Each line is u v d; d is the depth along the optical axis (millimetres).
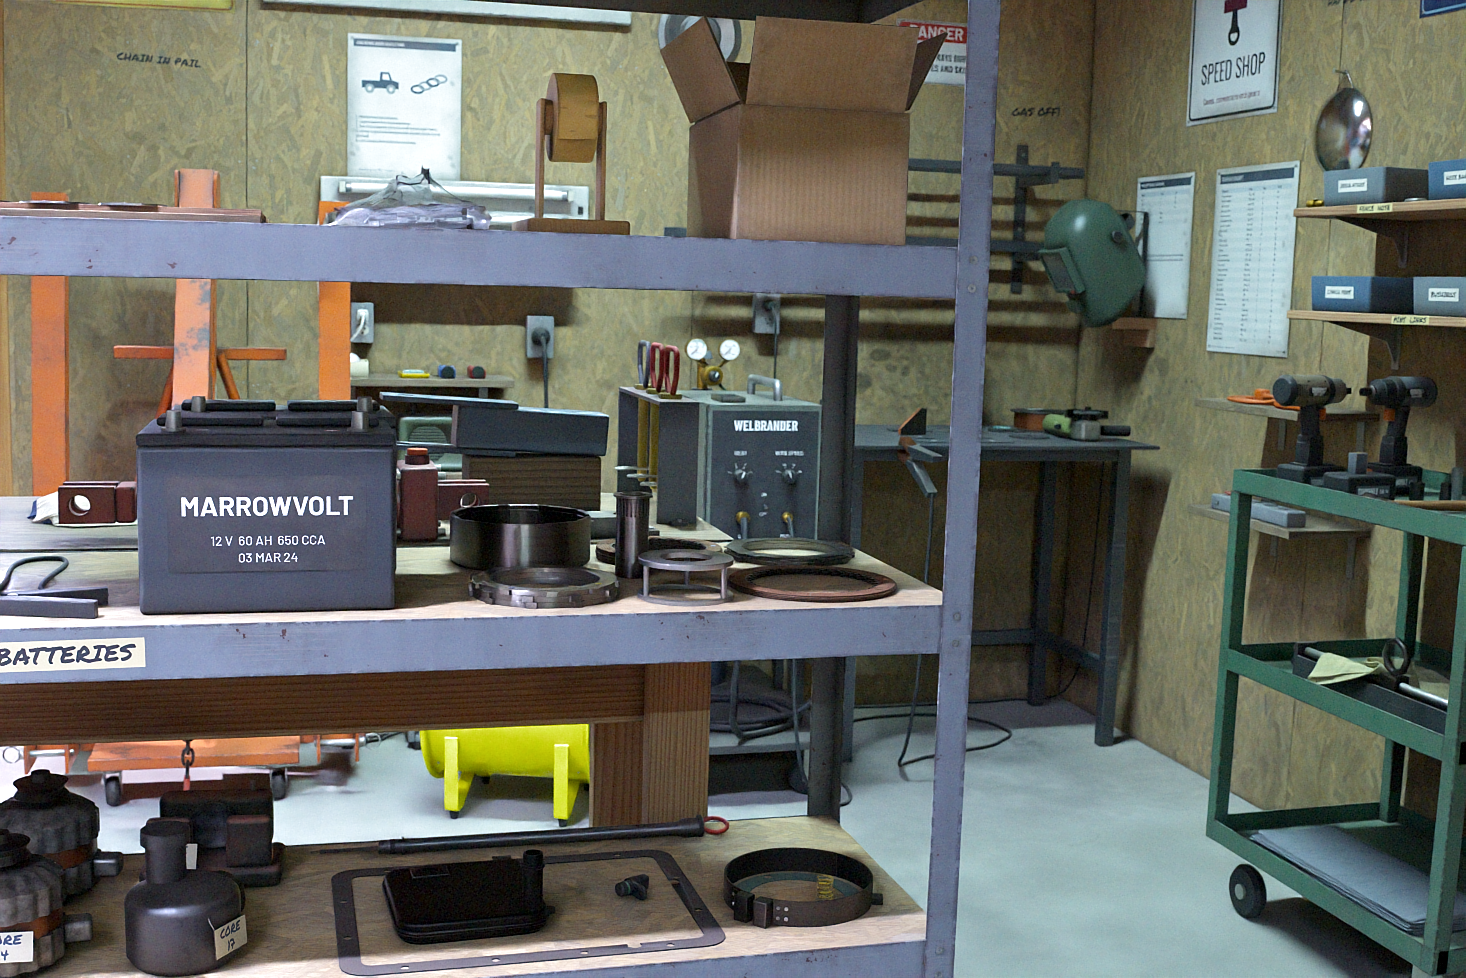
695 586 1833
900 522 4738
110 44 3985
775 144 1738
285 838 3498
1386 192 3120
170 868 1695
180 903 1665
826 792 2267
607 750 2648
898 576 1955
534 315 4367
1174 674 4287
